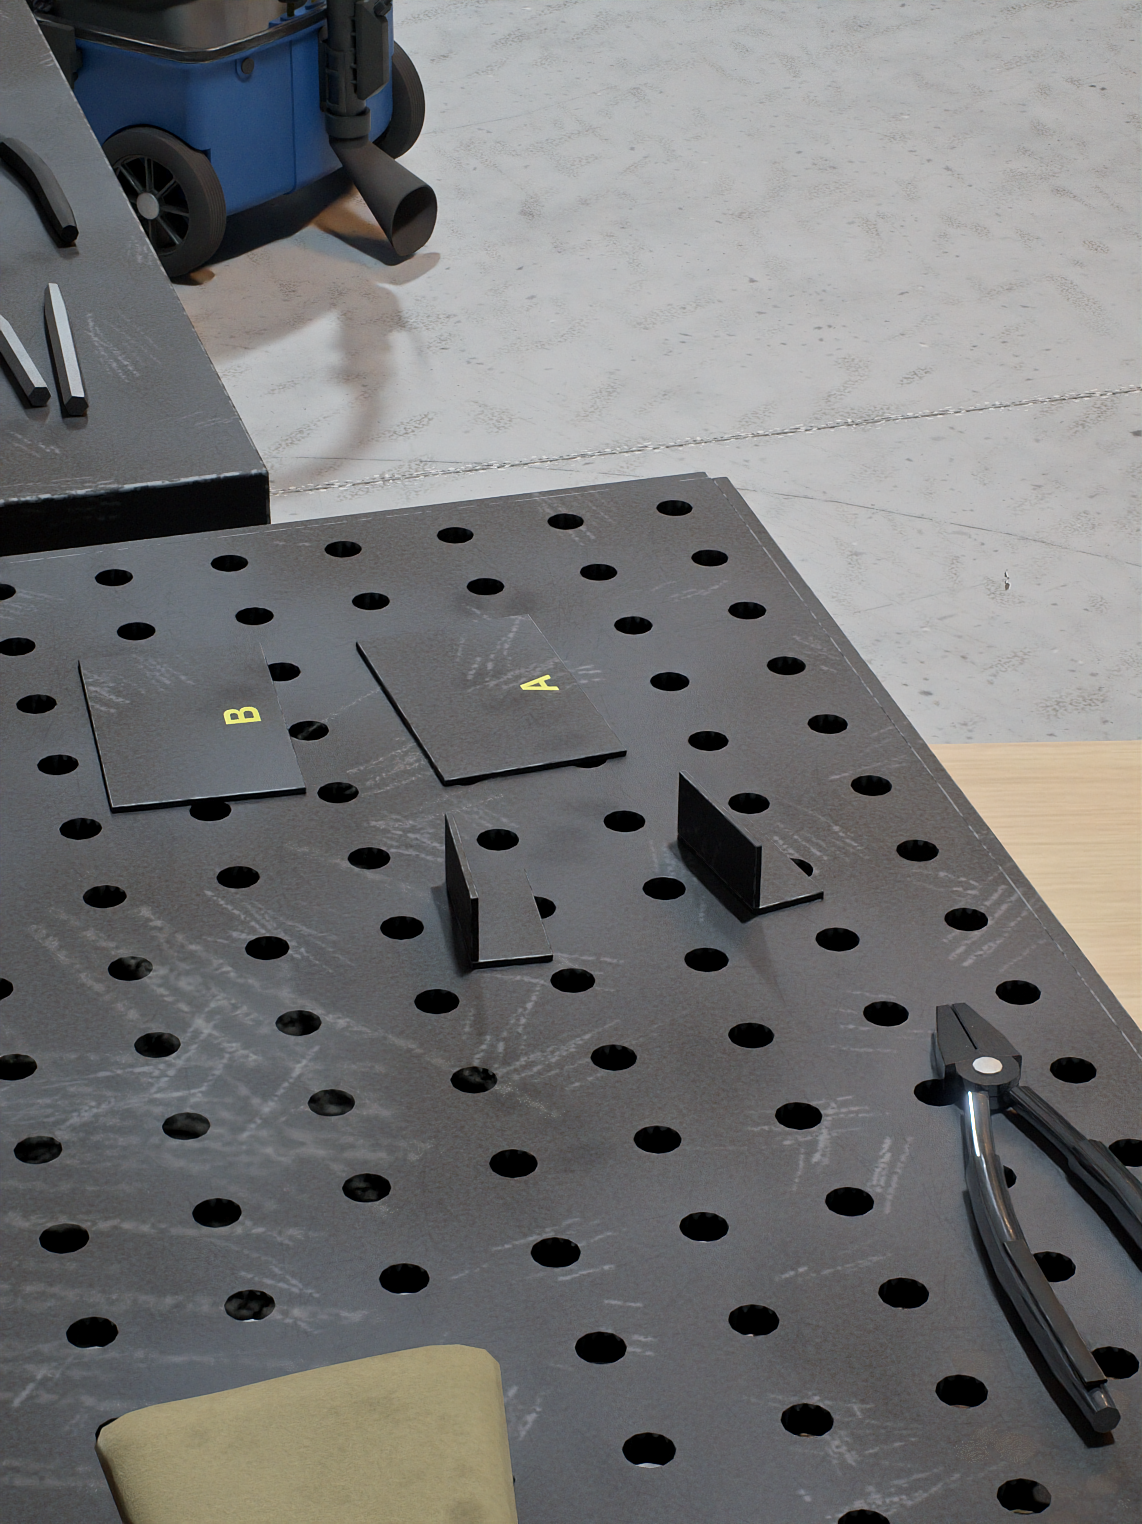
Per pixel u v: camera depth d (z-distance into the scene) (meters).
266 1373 1.177
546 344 4.046
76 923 1.396
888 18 4.941
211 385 1.848
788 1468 1.141
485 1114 1.296
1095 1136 1.288
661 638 1.589
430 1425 1.052
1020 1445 1.151
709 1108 1.300
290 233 4.302
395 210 4.185
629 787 1.484
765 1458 1.145
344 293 4.158
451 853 1.399
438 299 4.146
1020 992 1.372
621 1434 1.154
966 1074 1.299
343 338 4.054
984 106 4.668
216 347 4.032
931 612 3.533
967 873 1.432
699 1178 1.265
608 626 1.597
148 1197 1.254
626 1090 1.308
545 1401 1.166
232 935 1.390
